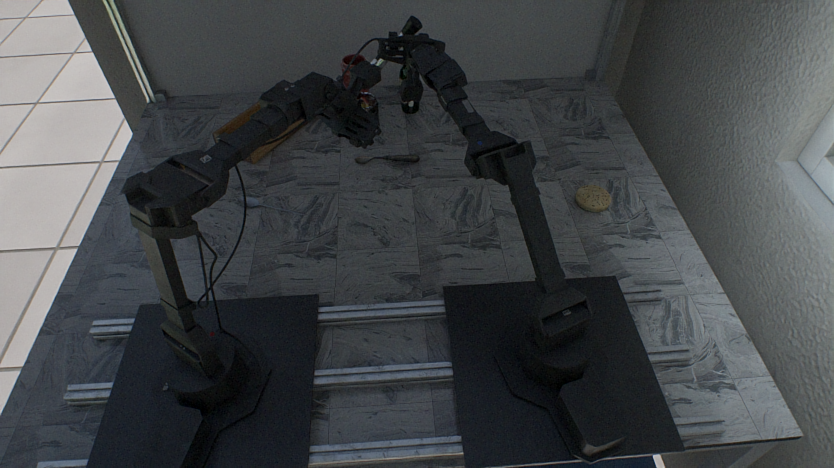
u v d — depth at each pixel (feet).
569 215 4.321
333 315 3.572
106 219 4.352
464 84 3.441
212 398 2.986
